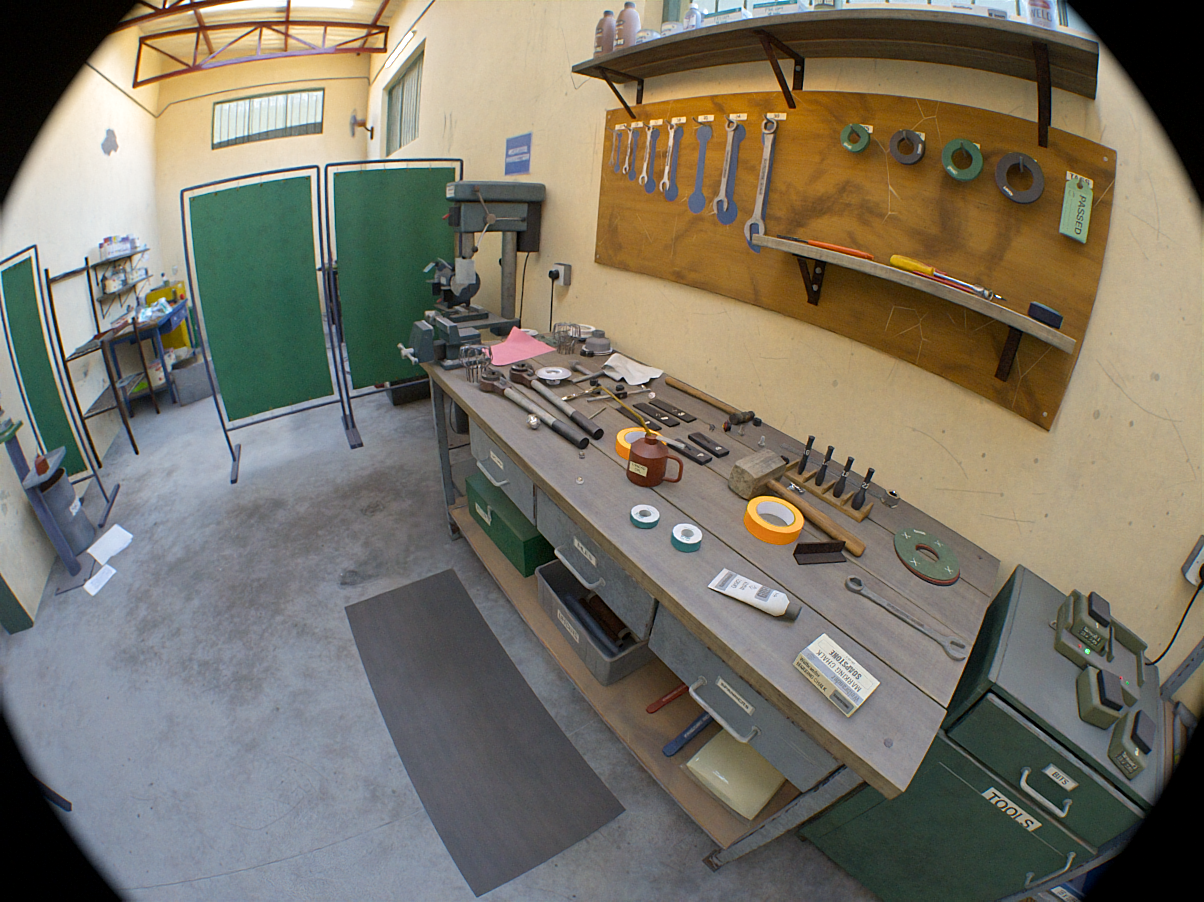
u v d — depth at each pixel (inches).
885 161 28.75
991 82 17.97
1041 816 13.63
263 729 40.86
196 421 107.02
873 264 28.93
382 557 71.88
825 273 37.75
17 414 39.56
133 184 97.99
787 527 31.01
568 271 71.75
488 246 94.99
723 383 53.36
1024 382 25.24
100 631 41.64
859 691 19.06
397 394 122.09
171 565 59.36
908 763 16.01
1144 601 17.23
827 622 24.70
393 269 95.84
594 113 55.85
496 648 59.20
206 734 36.97
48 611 38.13
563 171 65.94
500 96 74.41
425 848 33.97
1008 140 19.18
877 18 17.99
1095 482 21.50
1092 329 19.40
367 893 27.65
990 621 27.02
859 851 27.94
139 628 45.92
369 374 104.35
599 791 42.61
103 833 16.72
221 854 24.59
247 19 87.83
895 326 33.73
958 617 24.47
